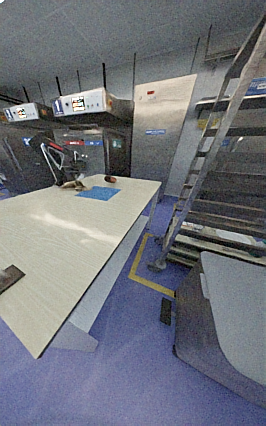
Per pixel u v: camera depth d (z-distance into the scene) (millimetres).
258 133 545
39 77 2293
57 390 506
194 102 1771
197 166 2217
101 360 580
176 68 1658
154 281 935
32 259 327
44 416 456
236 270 462
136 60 1772
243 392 400
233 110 332
